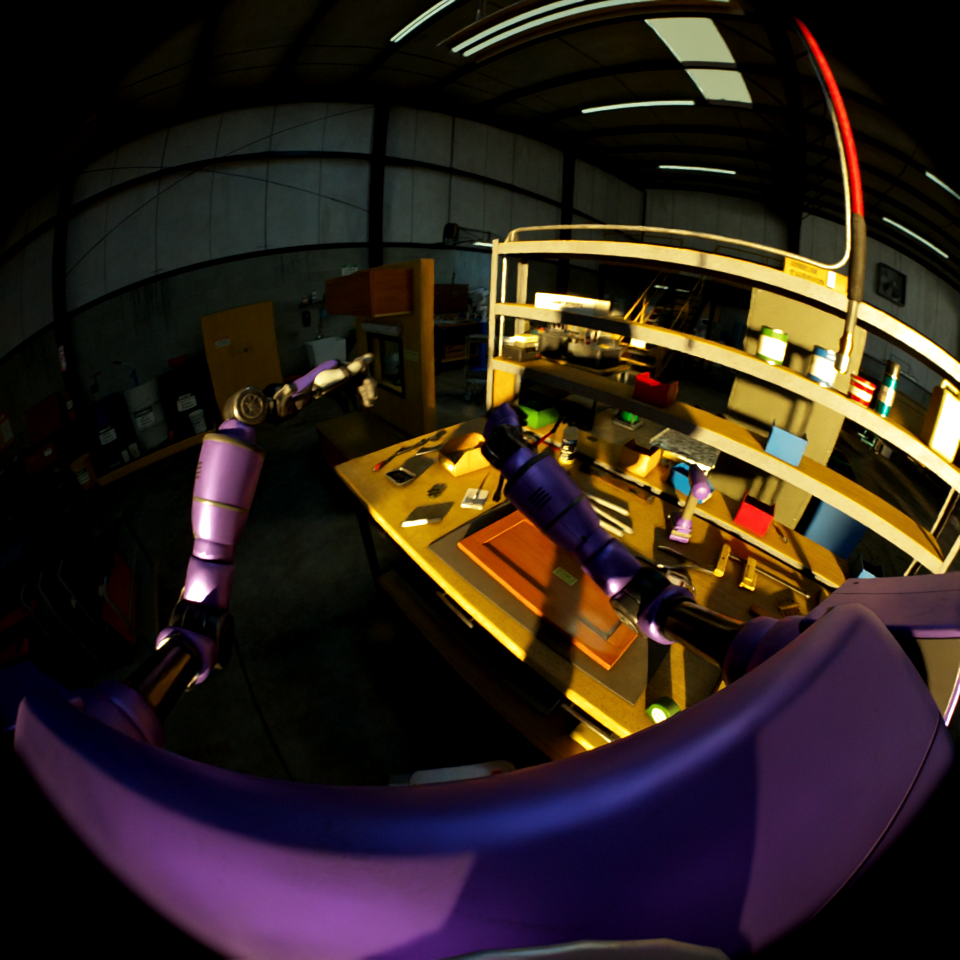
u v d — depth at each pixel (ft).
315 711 3.933
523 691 3.815
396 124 12.287
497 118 15.204
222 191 8.773
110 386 8.596
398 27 4.512
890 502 9.174
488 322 19.624
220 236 10.073
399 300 6.718
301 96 7.628
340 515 8.103
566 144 19.921
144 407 9.310
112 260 6.221
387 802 0.180
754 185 18.030
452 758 3.608
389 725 3.956
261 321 12.387
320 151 10.563
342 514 8.143
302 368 16.236
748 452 3.169
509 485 2.309
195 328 11.109
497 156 17.592
